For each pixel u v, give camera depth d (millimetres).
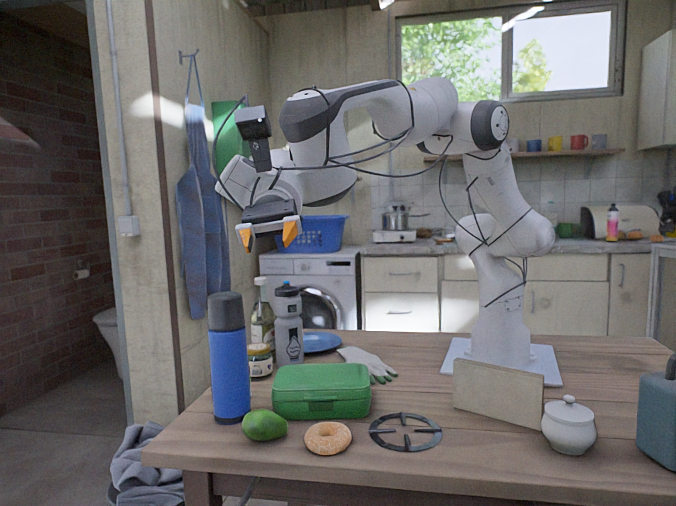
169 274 1851
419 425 881
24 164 2689
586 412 767
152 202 1787
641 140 2692
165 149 1826
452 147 967
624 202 2813
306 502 846
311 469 763
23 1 1799
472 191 1092
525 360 1150
